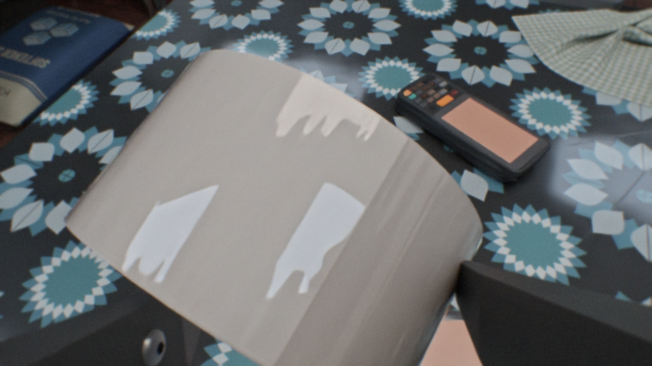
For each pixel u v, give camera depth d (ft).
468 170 1.495
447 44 1.956
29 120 5.051
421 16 2.107
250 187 0.241
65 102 1.804
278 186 0.241
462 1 2.177
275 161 0.246
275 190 0.240
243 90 0.268
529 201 1.405
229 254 0.229
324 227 0.240
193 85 0.294
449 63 1.870
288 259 0.232
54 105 1.794
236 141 0.253
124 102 1.790
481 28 2.023
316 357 0.231
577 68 1.795
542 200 1.405
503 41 1.953
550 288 0.224
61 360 0.176
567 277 1.237
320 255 0.237
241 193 0.240
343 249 0.241
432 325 0.296
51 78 5.174
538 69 1.820
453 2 2.174
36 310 1.236
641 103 1.663
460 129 1.505
